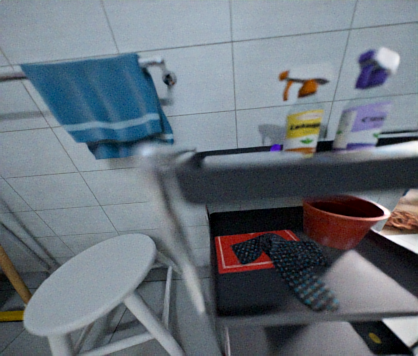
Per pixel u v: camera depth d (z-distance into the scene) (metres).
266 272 0.294
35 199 0.512
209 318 0.212
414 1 0.292
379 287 0.248
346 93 0.368
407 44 0.324
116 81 0.280
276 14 0.299
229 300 0.248
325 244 0.346
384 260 0.298
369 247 0.336
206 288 0.601
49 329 0.243
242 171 0.088
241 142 0.425
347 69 0.345
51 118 0.387
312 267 0.294
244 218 0.513
